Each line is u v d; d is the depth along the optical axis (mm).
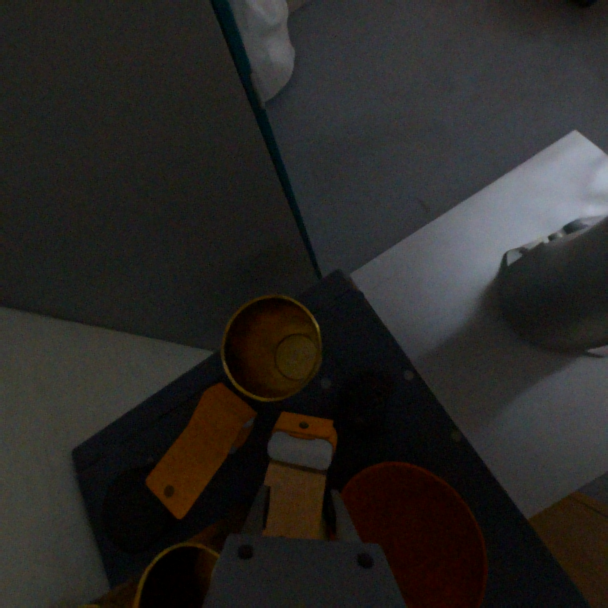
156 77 313
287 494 279
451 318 496
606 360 441
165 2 270
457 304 500
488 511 292
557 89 1189
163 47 296
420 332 500
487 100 1235
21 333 443
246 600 98
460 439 311
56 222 380
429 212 1164
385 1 1472
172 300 666
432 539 285
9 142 291
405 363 339
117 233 443
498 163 1160
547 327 425
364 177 1256
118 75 294
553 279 380
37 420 390
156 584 236
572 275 348
